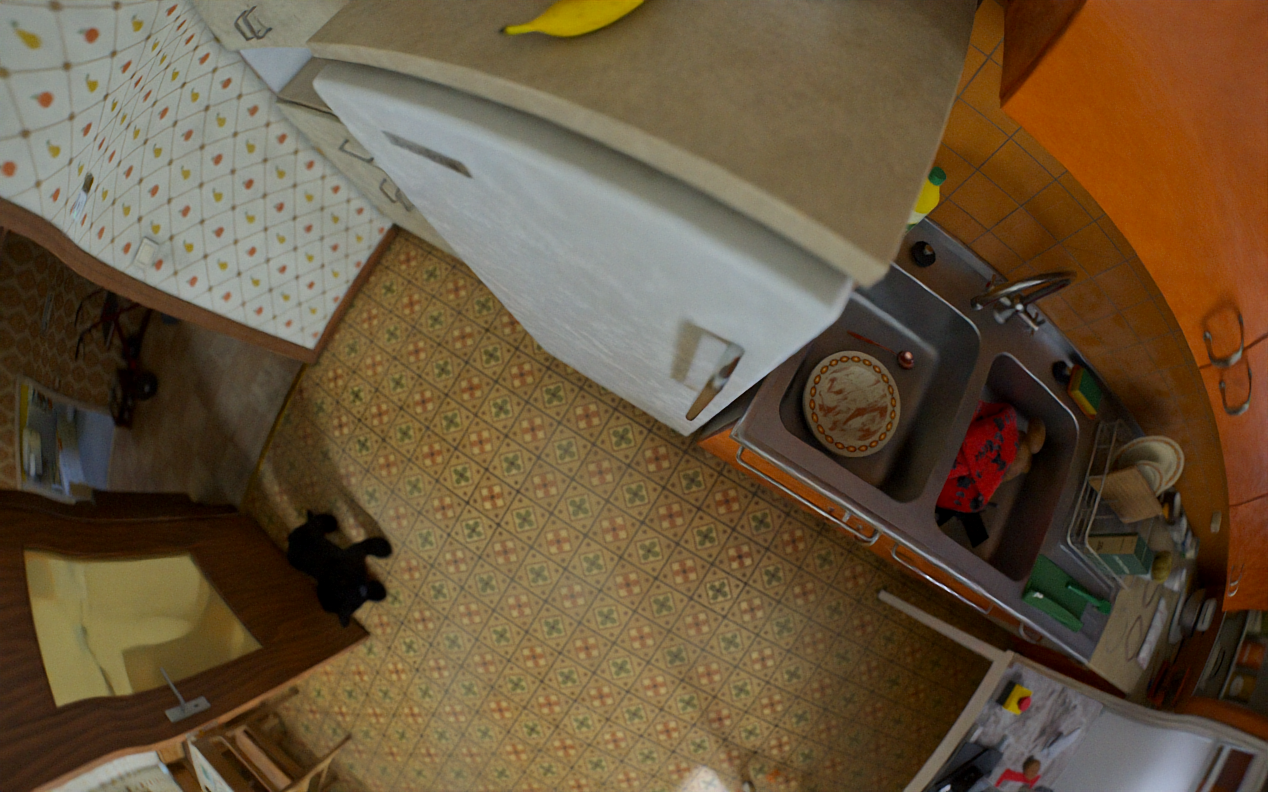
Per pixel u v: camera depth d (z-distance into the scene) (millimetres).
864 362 898
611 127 259
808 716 1530
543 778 1502
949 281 800
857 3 270
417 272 1728
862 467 922
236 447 1650
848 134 252
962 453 866
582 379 1675
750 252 289
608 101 254
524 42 262
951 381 843
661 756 1516
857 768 1494
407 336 1698
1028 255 675
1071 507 754
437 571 1599
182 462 1641
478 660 1561
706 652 1565
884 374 894
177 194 682
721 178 253
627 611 1584
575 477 1637
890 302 911
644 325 557
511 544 1611
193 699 608
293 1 315
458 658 1561
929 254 778
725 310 372
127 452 1645
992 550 881
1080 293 636
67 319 688
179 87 410
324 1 323
